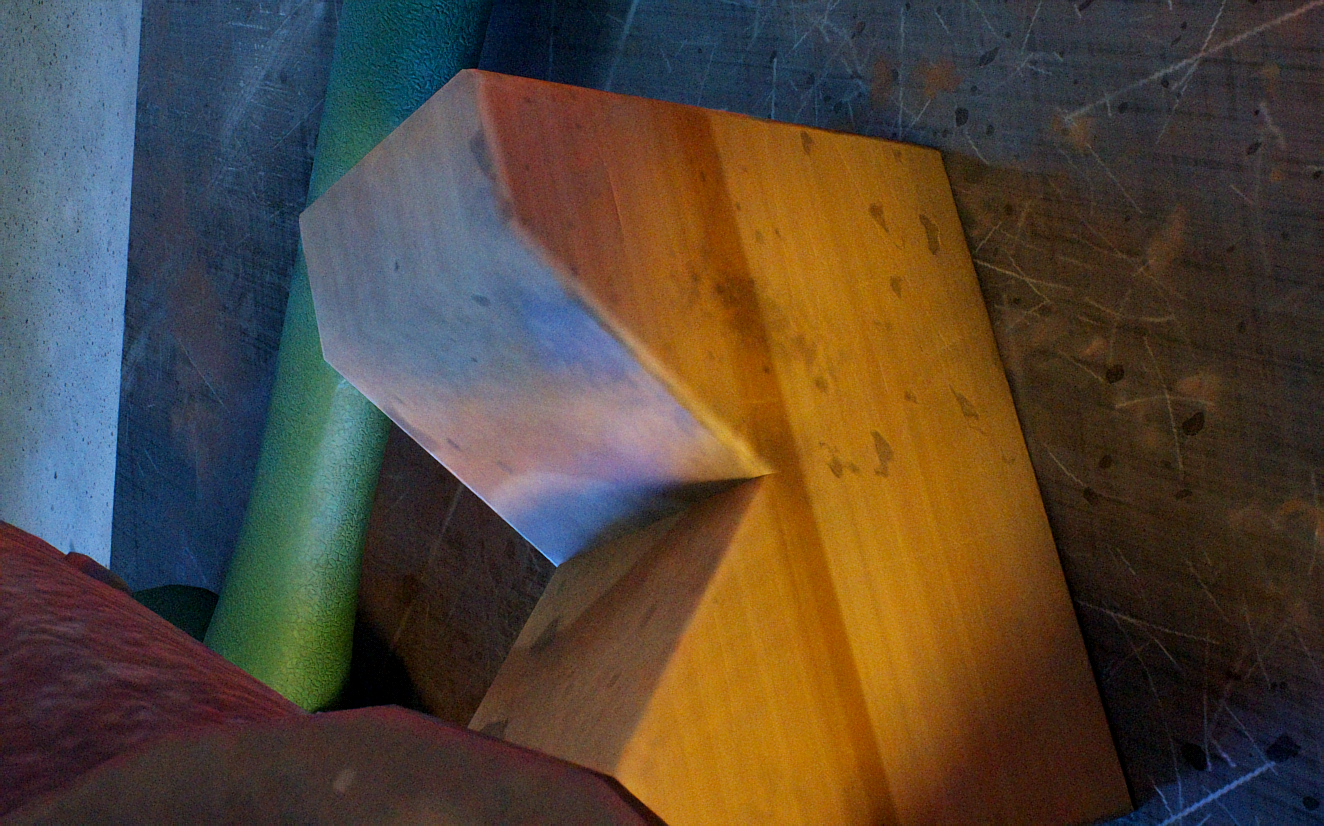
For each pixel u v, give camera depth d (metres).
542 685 0.189
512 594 0.317
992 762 0.195
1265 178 0.198
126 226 2.536
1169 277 0.208
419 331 0.192
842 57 0.250
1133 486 0.212
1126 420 0.213
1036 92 0.223
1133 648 0.212
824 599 0.185
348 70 0.303
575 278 0.177
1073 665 0.212
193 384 0.423
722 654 0.172
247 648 0.323
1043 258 0.222
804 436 0.193
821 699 0.180
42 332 2.808
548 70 0.306
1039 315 0.223
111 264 2.581
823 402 0.197
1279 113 0.196
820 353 0.200
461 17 0.297
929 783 0.187
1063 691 0.209
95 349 2.633
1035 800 0.198
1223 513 0.202
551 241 0.176
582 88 0.189
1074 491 0.219
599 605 0.194
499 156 0.176
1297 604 0.195
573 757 0.169
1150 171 0.210
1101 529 0.216
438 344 0.192
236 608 0.326
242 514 0.402
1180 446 0.207
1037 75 0.223
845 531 0.192
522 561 0.314
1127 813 0.211
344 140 0.303
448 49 0.297
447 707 0.334
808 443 0.193
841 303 0.206
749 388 0.189
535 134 0.180
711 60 0.272
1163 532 0.209
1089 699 0.212
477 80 0.178
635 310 0.181
